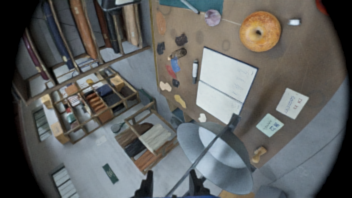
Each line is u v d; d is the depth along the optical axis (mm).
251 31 411
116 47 2107
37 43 1705
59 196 2386
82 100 3587
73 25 1955
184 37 662
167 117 3452
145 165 2700
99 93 3839
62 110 3792
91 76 4898
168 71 890
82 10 1539
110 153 3034
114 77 4287
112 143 3203
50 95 3843
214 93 683
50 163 2743
